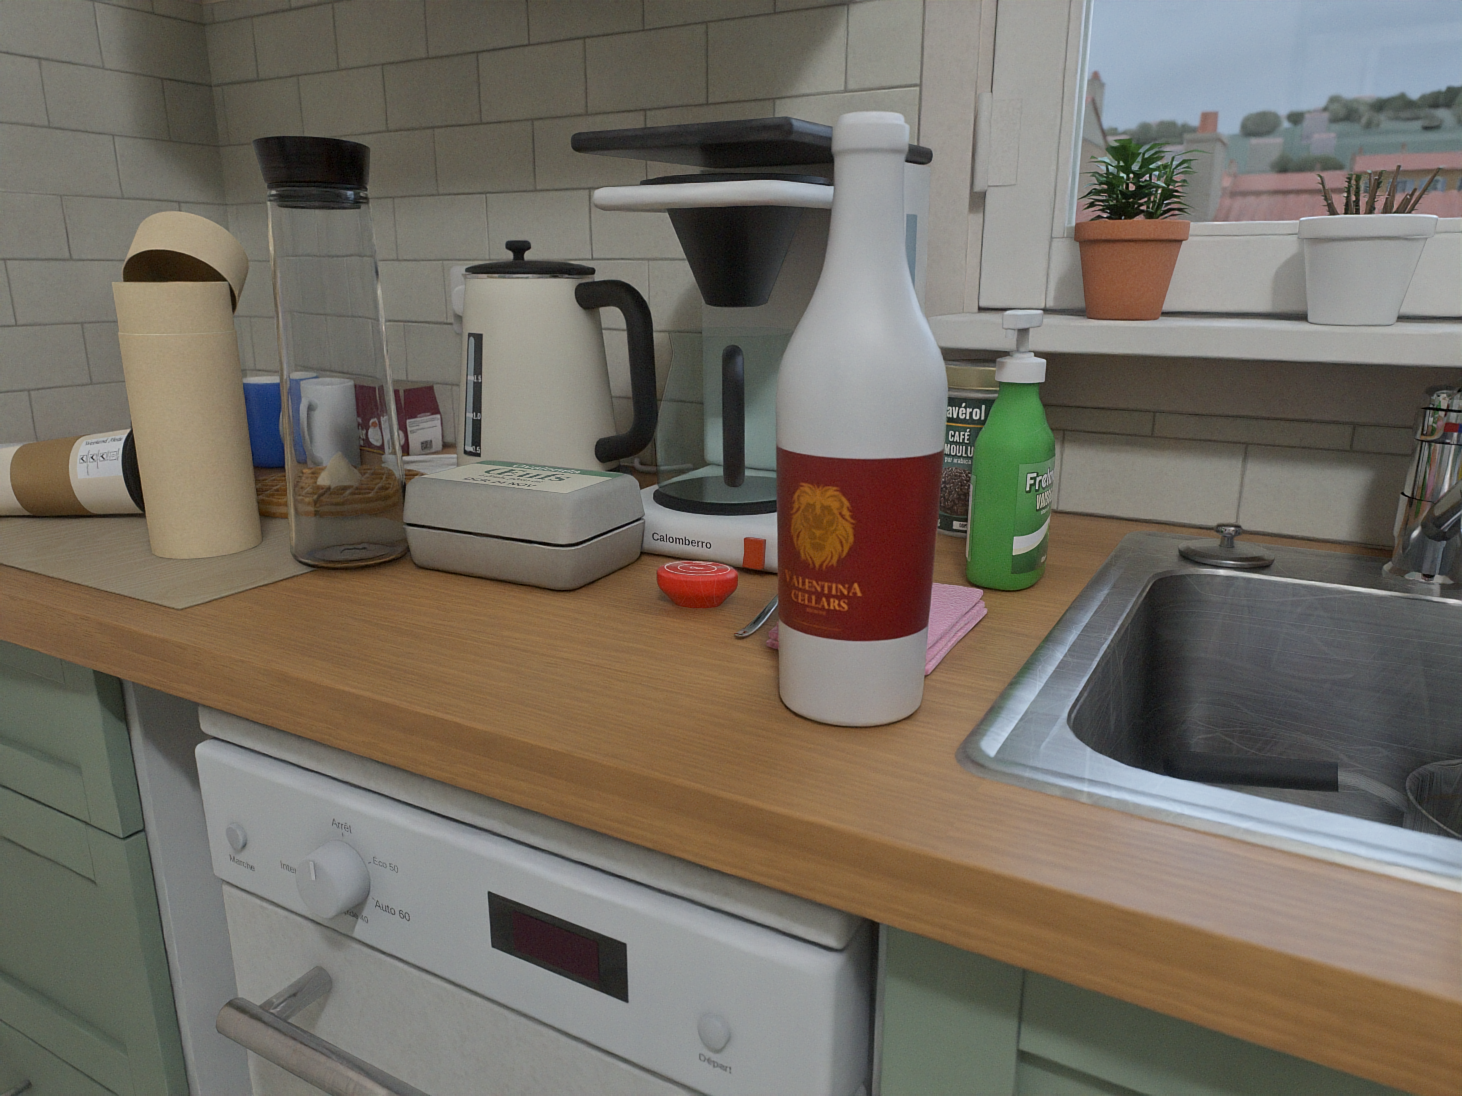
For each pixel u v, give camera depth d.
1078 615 0.658
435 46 1.181
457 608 0.682
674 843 0.461
